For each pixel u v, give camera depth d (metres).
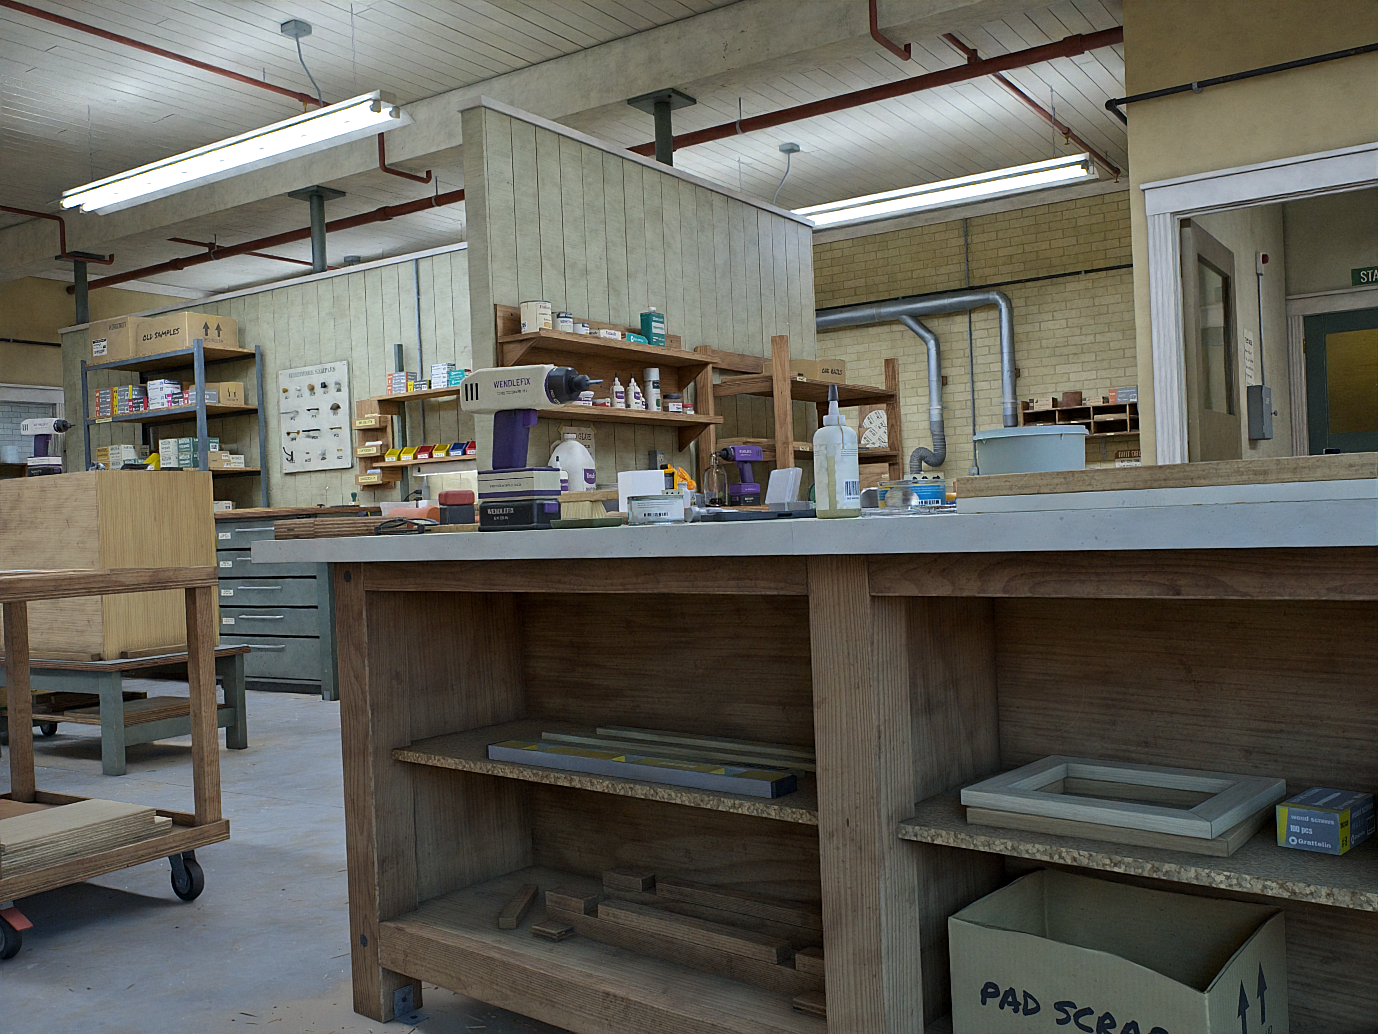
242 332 7.752
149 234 8.260
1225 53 5.092
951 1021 1.662
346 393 7.217
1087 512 1.233
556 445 4.584
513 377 1.871
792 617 2.072
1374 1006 1.521
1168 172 5.227
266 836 3.579
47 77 6.200
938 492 1.589
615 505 4.265
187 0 5.382
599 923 2.029
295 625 6.676
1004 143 8.061
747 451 5.058
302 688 6.720
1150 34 5.251
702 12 5.752
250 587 6.812
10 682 3.445
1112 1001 1.413
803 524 1.456
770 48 5.556
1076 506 1.293
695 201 5.597
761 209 6.101
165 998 2.352
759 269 6.070
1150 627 1.685
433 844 2.325
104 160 7.592
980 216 9.680
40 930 2.799
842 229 10.266
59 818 2.915
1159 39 5.232
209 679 2.996
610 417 4.762
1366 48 4.750
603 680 2.364
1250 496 1.178
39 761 4.975
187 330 7.354
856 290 10.280
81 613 4.761
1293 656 1.569
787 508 2.160
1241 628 1.608
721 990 1.805
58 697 5.147
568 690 2.427
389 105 5.403
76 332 8.758
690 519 1.961
